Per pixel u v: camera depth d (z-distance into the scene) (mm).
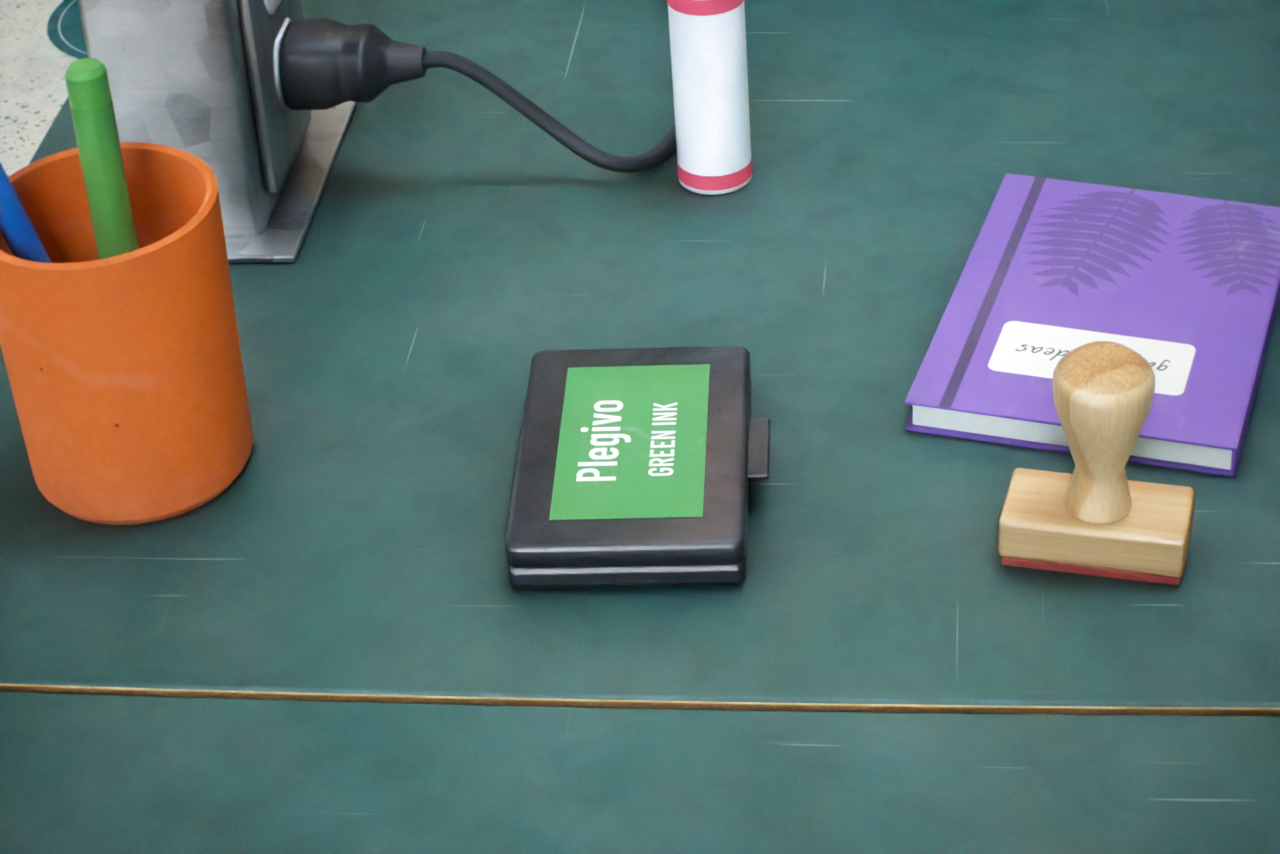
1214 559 779
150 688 761
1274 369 858
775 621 768
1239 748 712
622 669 755
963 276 893
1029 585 775
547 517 787
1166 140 984
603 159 973
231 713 749
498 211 968
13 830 713
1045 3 1083
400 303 921
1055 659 747
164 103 931
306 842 704
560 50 1071
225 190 950
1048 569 779
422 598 787
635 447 813
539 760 726
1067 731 722
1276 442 825
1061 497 780
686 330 896
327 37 954
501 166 996
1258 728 718
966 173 972
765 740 727
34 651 776
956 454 830
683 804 708
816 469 828
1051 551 774
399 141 1017
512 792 716
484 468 838
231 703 752
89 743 741
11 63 3134
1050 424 822
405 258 945
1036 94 1019
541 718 740
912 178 971
